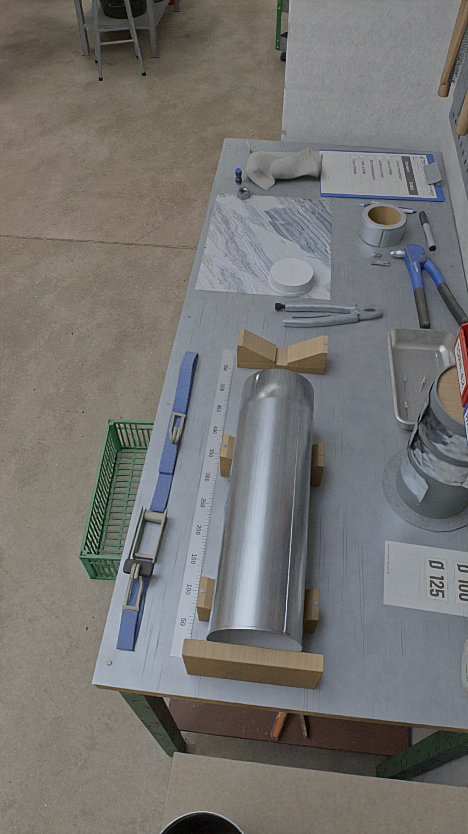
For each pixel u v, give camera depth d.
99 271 2.713
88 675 1.668
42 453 2.119
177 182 3.146
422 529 0.953
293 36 1.493
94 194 3.084
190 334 1.216
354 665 0.829
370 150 1.644
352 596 0.888
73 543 1.911
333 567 0.916
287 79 1.581
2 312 2.555
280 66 4.002
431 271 1.306
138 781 1.510
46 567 1.862
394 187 1.526
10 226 2.925
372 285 1.304
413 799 0.813
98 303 2.584
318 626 0.862
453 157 1.518
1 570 1.856
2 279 2.685
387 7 1.413
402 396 1.112
